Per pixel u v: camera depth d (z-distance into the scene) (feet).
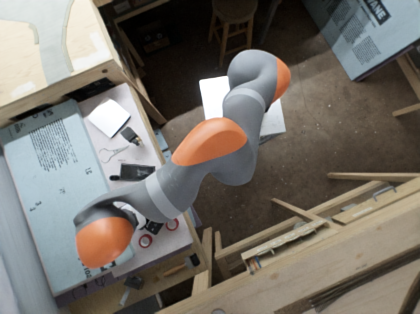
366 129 5.876
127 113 3.009
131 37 6.310
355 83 6.014
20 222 2.921
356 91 5.990
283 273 2.297
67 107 3.004
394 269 2.262
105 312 3.042
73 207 2.861
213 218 5.728
